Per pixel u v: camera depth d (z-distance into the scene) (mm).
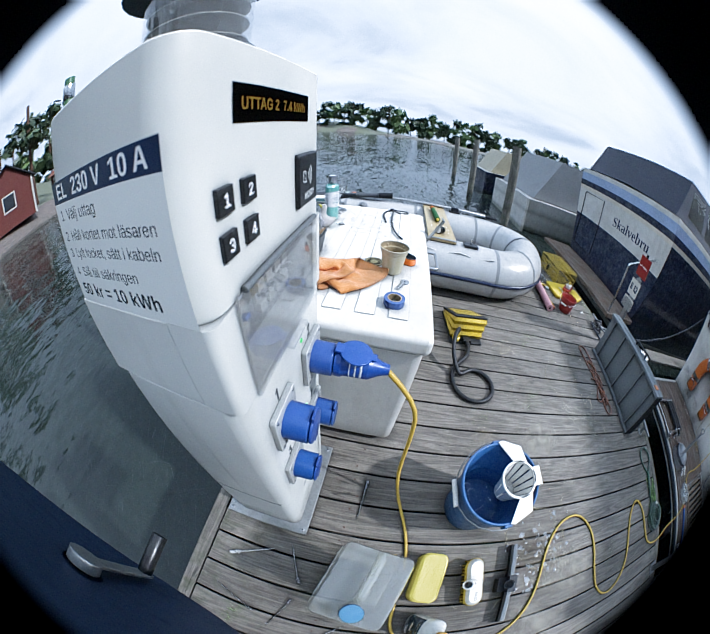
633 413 779
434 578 522
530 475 611
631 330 1815
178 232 158
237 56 126
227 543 652
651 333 1654
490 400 1136
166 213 142
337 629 431
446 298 1776
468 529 663
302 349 468
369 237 1092
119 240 165
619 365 1030
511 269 1566
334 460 945
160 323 213
